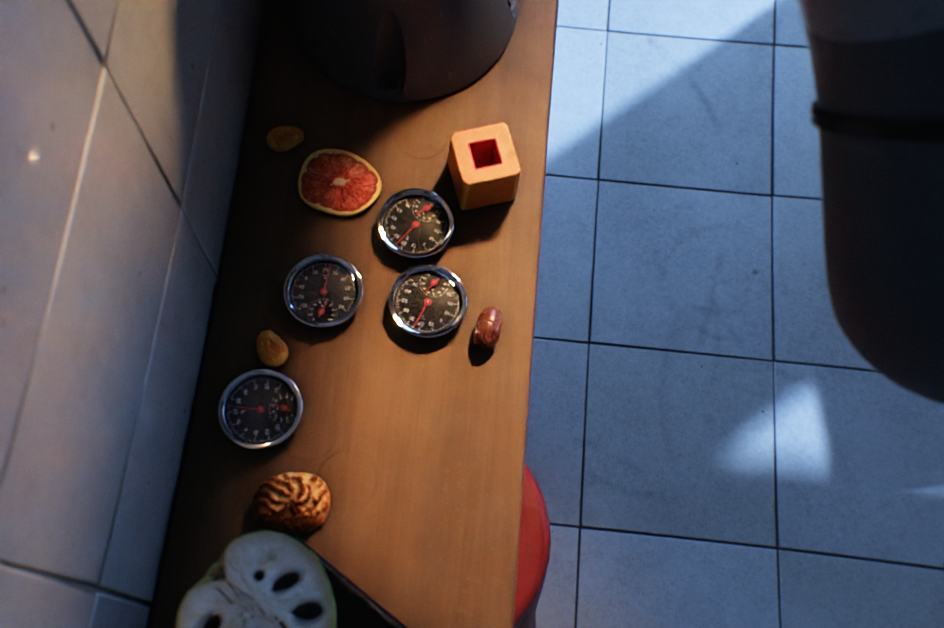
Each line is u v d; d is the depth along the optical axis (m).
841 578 1.723
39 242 0.592
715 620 1.690
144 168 0.758
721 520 1.744
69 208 0.629
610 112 1.997
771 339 1.856
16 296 0.570
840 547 1.740
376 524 0.922
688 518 1.742
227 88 0.977
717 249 1.910
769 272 1.900
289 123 1.052
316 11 1.023
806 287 1.893
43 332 0.611
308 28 1.050
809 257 1.914
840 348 1.857
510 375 0.974
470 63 1.054
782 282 1.894
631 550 1.719
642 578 1.705
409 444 0.948
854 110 0.531
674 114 2.002
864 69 0.515
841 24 0.509
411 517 0.926
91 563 0.738
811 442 1.797
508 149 0.988
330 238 1.012
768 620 1.695
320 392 0.960
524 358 0.981
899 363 0.591
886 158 0.527
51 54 0.589
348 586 0.763
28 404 0.601
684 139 1.984
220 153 0.971
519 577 1.256
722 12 2.083
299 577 0.722
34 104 0.572
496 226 1.026
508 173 0.980
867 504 1.766
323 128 1.052
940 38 0.486
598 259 1.892
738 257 1.907
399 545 0.917
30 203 0.577
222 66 0.954
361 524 0.921
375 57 1.024
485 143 0.995
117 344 0.737
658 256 1.900
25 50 0.558
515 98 1.075
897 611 1.711
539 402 1.796
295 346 0.974
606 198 1.935
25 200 0.570
